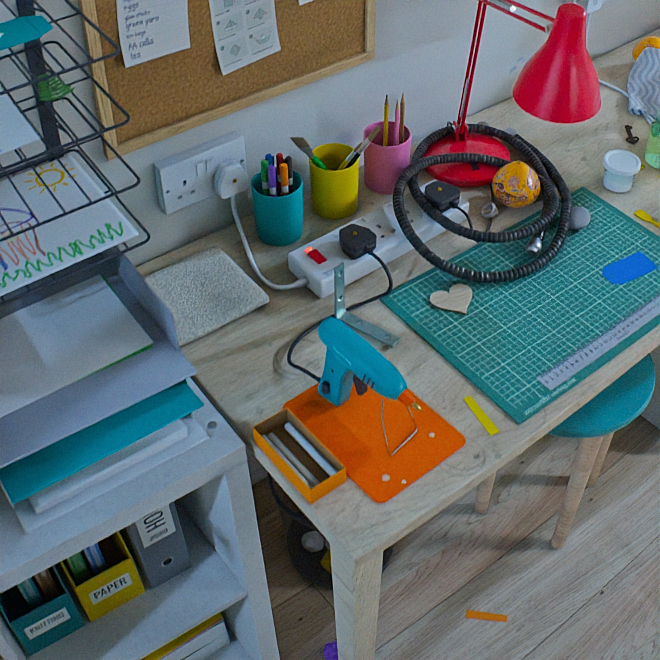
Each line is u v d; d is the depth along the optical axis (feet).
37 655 3.653
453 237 4.634
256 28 4.235
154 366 3.218
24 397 3.047
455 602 5.194
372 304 4.210
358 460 3.427
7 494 3.035
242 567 3.893
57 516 3.074
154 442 3.357
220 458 3.371
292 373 3.831
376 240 4.346
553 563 5.424
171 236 4.517
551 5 5.744
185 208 4.496
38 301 3.480
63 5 3.560
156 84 4.006
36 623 3.566
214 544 4.193
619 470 6.057
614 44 6.475
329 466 3.356
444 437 3.530
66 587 3.977
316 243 4.404
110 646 3.728
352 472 3.376
